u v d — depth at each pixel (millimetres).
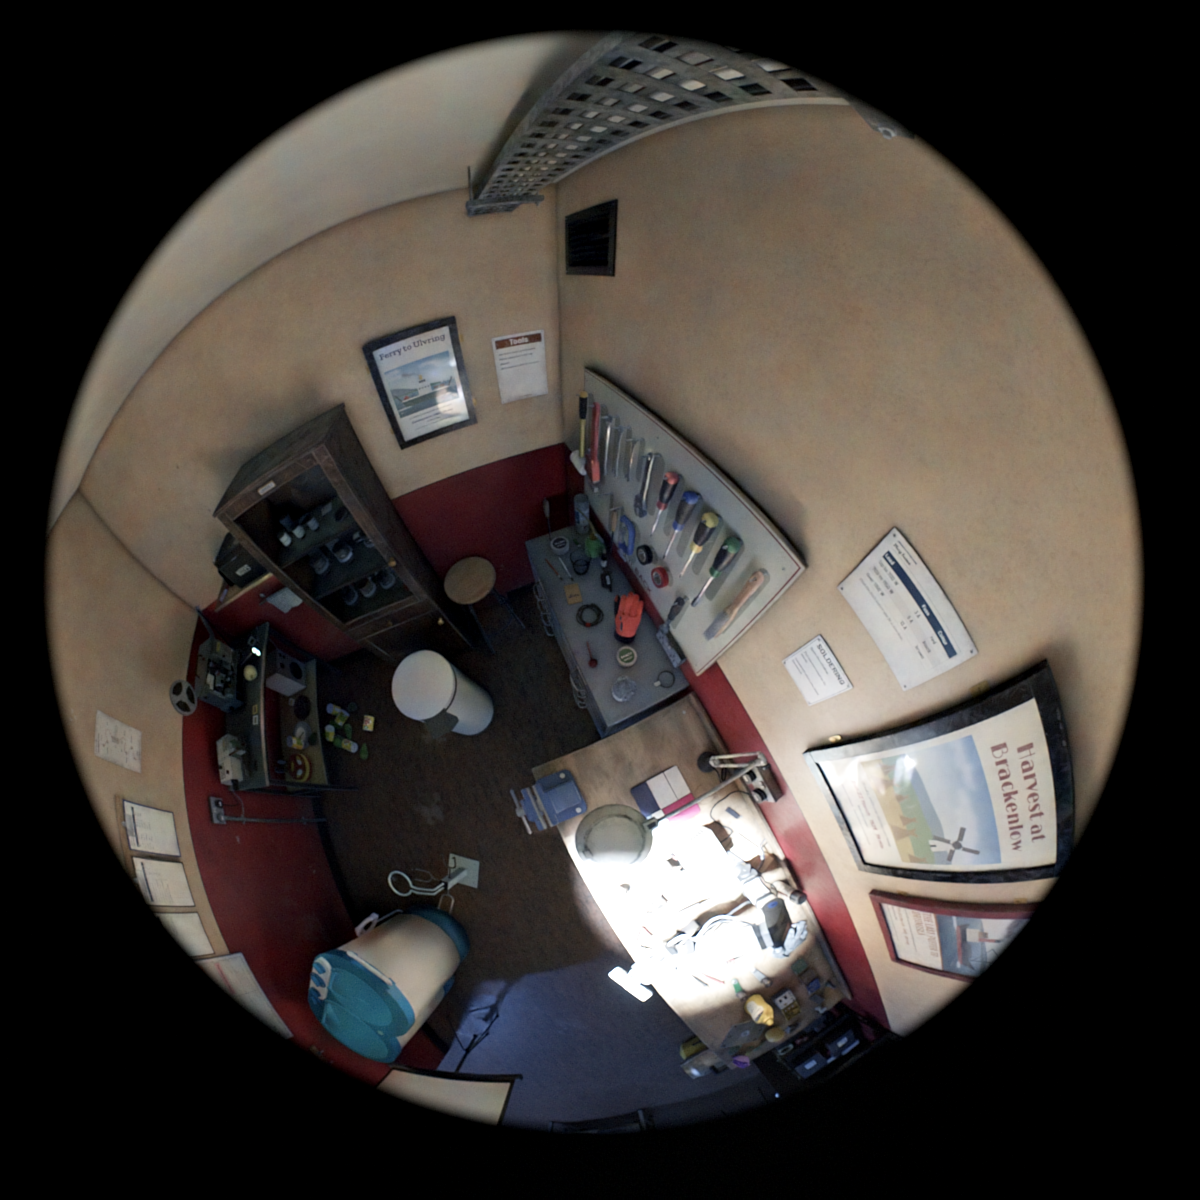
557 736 1765
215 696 702
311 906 569
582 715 1844
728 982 382
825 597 423
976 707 155
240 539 616
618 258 481
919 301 100
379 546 1032
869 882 299
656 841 785
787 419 371
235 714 833
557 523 1889
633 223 369
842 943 304
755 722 723
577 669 1197
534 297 806
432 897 1074
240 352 352
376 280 499
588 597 1261
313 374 619
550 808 757
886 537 284
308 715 1360
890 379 194
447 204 382
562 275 729
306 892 622
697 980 410
